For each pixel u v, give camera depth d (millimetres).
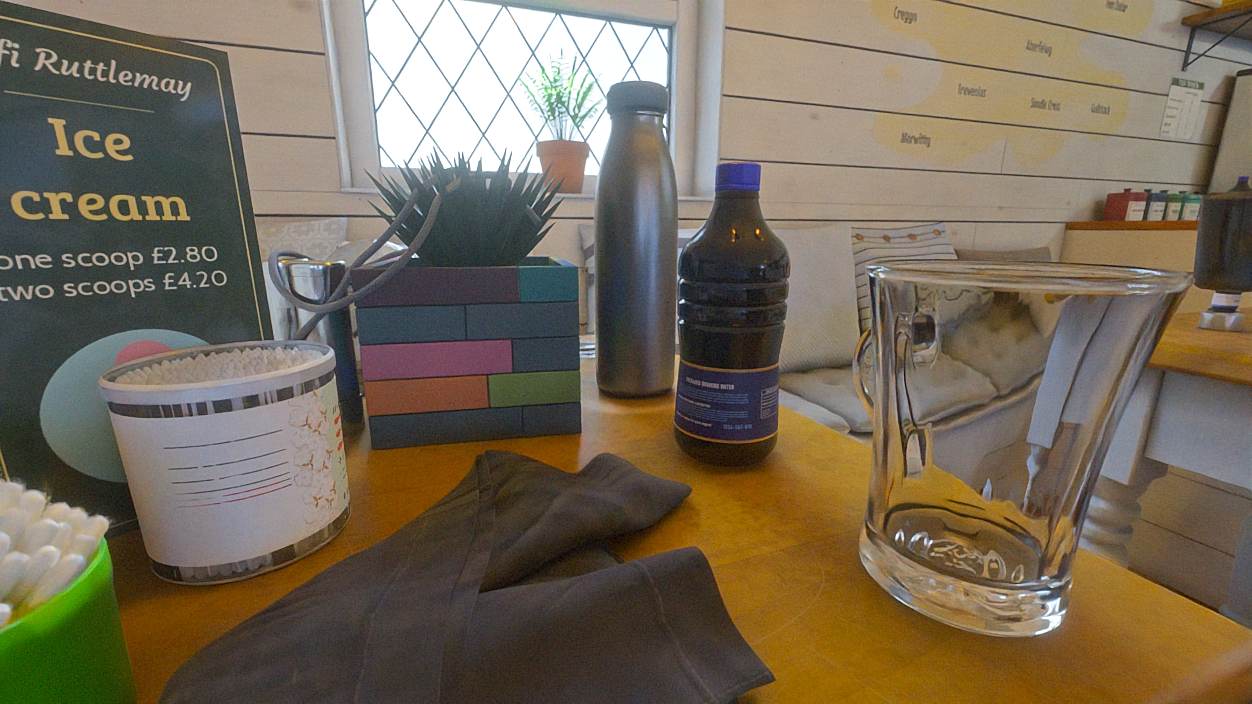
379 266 326
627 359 405
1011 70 1622
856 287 1505
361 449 320
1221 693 158
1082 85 1744
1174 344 626
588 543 207
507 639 145
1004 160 1697
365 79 1144
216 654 143
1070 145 1790
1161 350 633
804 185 1451
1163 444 671
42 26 192
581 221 1253
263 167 1011
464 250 327
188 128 230
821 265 1363
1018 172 1731
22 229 195
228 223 246
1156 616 183
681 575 167
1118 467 711
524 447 324
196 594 193
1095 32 1717
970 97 1587
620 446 325
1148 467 706
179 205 231
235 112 243
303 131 1020
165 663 163
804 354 1361
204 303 243
